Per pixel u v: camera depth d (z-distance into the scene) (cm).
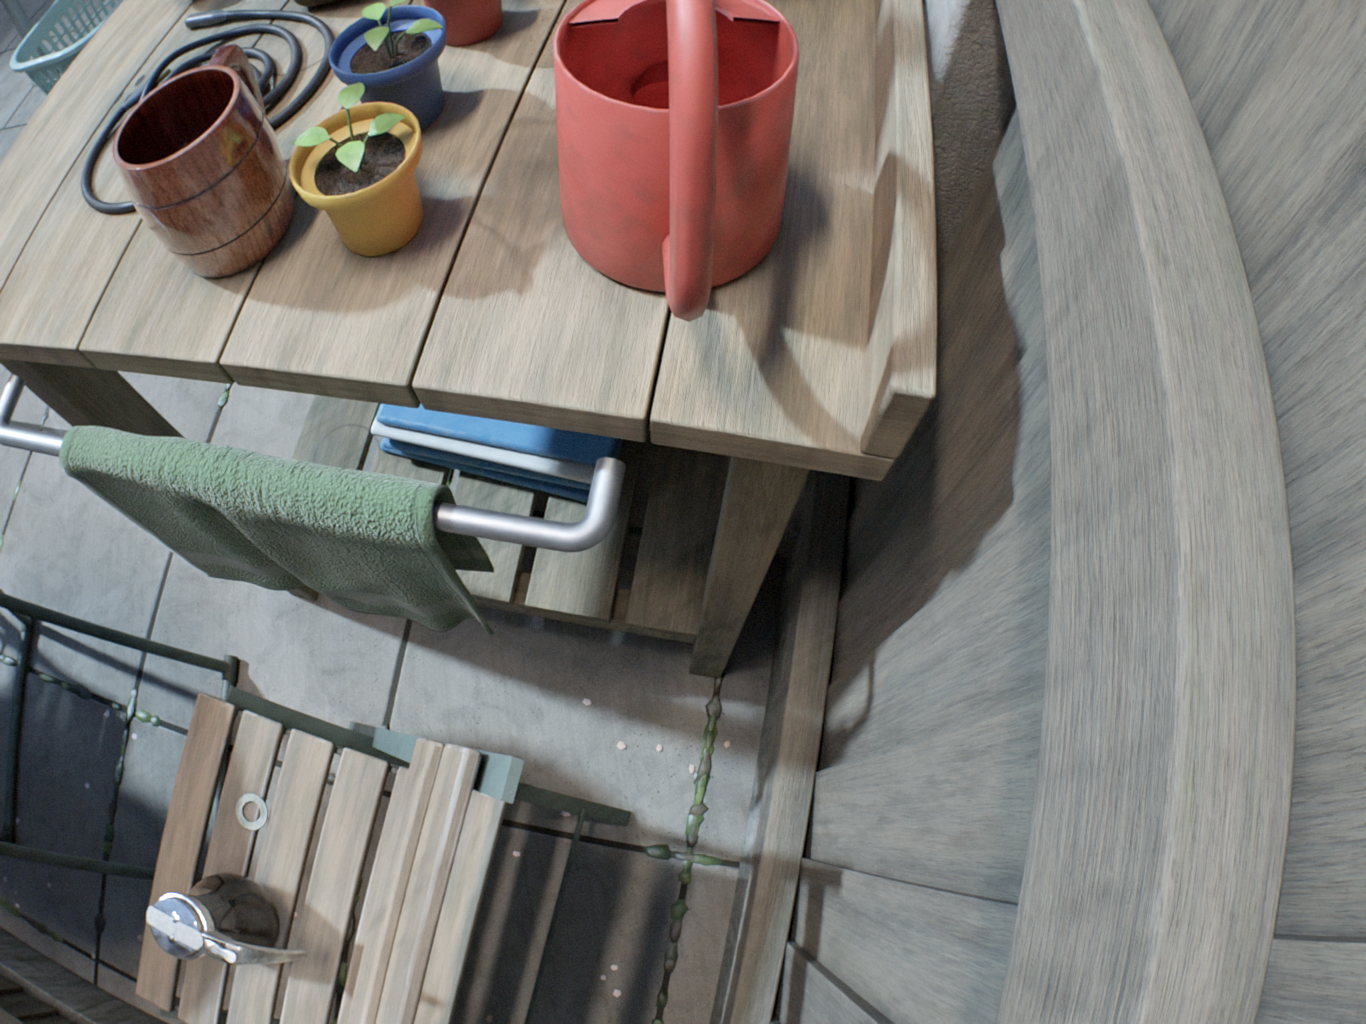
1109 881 15.4
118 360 42.9
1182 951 12.7
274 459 45.1
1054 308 25.1
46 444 45.6
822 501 85.7
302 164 39.3
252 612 121.9
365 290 43.0
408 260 43.6
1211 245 18.7
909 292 35.5
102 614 121.0
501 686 119.1
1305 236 15.5
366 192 37.4
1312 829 13.3
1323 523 15.5
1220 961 12.5
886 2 46.3
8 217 46.7
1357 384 14.1
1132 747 16.1
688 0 23.7
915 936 38.3
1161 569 16.4
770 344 41.9
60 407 61.3
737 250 40.6
